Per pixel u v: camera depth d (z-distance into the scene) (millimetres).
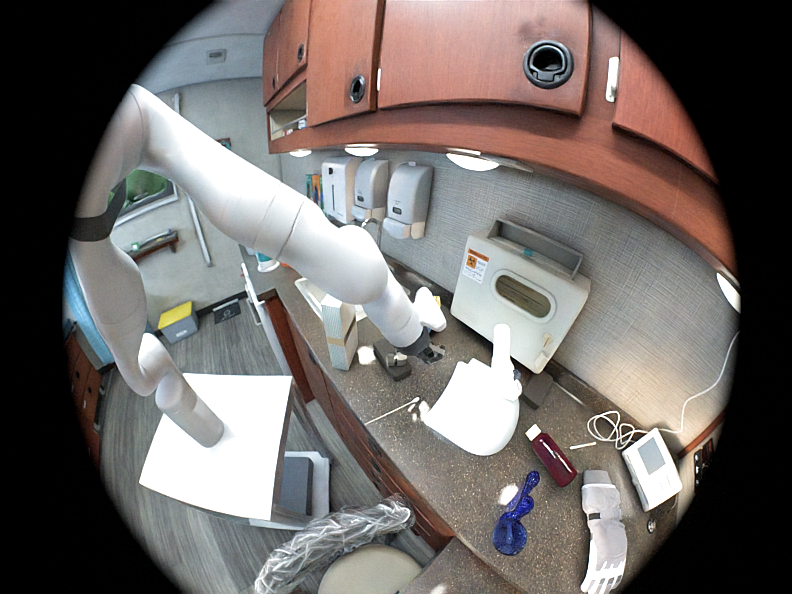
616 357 423
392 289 301
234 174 134
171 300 1558
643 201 142
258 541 687
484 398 428
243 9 353
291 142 757
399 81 290
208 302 1897
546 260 478
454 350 664
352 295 229
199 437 368
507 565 241
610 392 453
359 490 1005
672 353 292
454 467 397
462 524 309
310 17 360
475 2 142
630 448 349
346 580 400
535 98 173
